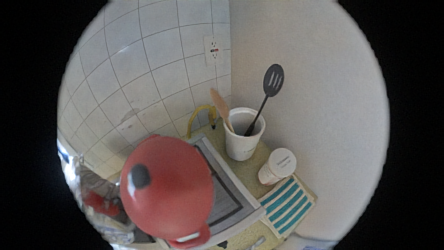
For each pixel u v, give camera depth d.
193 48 0.272
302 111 0.232
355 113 0.091
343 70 0.088
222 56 0.342
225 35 0.292
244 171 0.366
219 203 0.222
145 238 0.105
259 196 0.296
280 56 0.211
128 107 0.251
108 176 0.285
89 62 0.070
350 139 0.114
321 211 0.204
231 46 0.332
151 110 0.316
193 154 0.171
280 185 0.300
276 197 0.273
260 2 0.134
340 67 0.092
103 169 0.250
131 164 0.139
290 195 0.265
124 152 0.316
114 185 0.156
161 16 0.145
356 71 0.058
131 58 0.176
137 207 0.088
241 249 0.156
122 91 0.211
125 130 0.280
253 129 0.393
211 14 0.212
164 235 0.072
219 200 0.228
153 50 0.206
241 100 0.455
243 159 0.384
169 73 0.282
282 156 0.251
